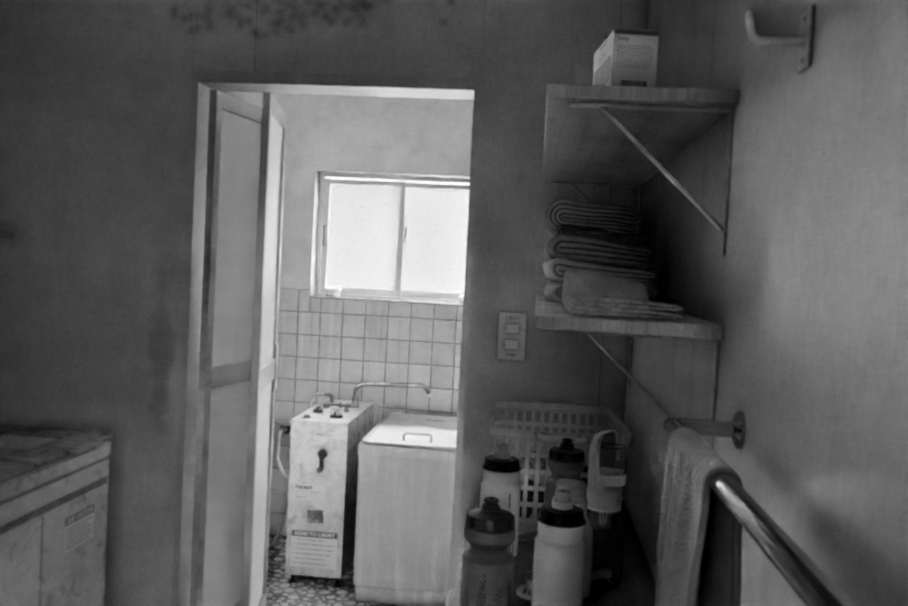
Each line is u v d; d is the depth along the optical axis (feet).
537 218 6.912
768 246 2.834
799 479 2.380
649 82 3.666
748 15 2.522
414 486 10.712
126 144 7.215
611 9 6.801
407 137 12.886
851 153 2.115
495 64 6.902
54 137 7.273
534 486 5.685
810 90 2.473
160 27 7.153
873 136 1.979
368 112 12.929
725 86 3.660
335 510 11.172
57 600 6.421
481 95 6.921
